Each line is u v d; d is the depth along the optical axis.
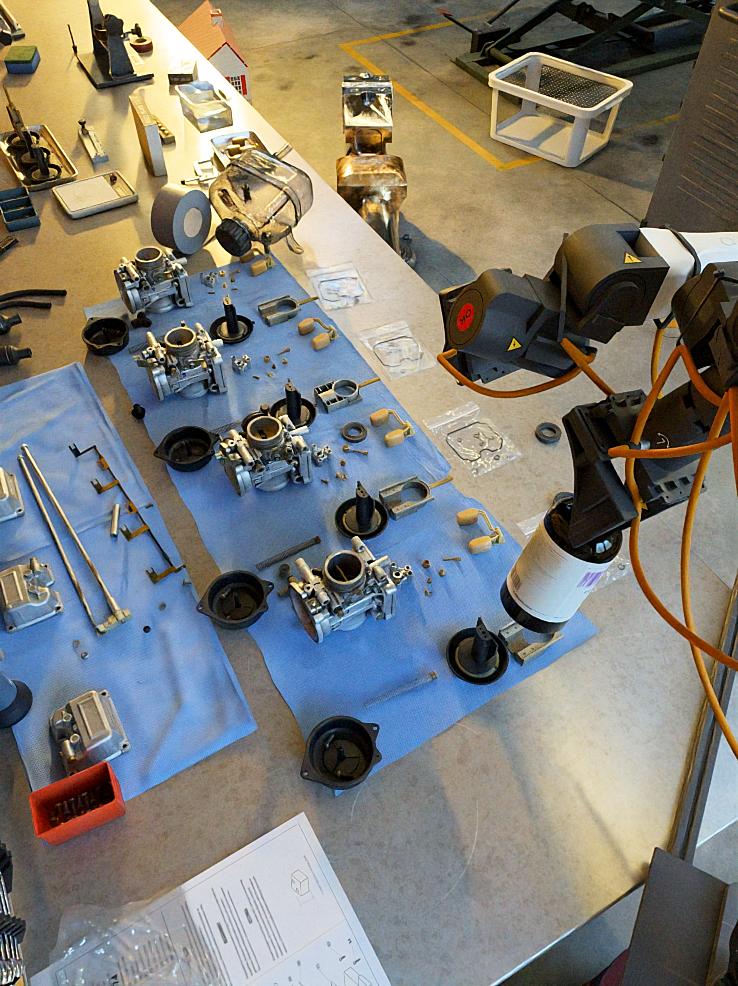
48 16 2.123
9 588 0.877
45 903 0.700
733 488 2.189
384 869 0.717
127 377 1.161
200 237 1.379
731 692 0.833
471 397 1.137
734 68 2.239
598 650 0.865
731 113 2.299
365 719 0.811
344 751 0.785
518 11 4.628
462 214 3.148
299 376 1.165
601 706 0.822
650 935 0.661
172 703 0.822
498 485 1.024
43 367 1.178
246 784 0.768
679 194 2.576
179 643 0.868
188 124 1.711
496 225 3.094
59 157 1.601
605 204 3.197
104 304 1.282
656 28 4.444
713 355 0.516
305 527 0.977
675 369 2.523
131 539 0.964
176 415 1.110
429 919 0.691
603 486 0.595
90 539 0.964
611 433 0.617
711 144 2.397
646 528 0.978
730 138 2.331
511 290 0.601
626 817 0.748
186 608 0.899
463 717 0.813
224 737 0.794
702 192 2.488
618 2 4.717
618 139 3.570
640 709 0.820
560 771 0.777
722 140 2.358
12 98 1.790
